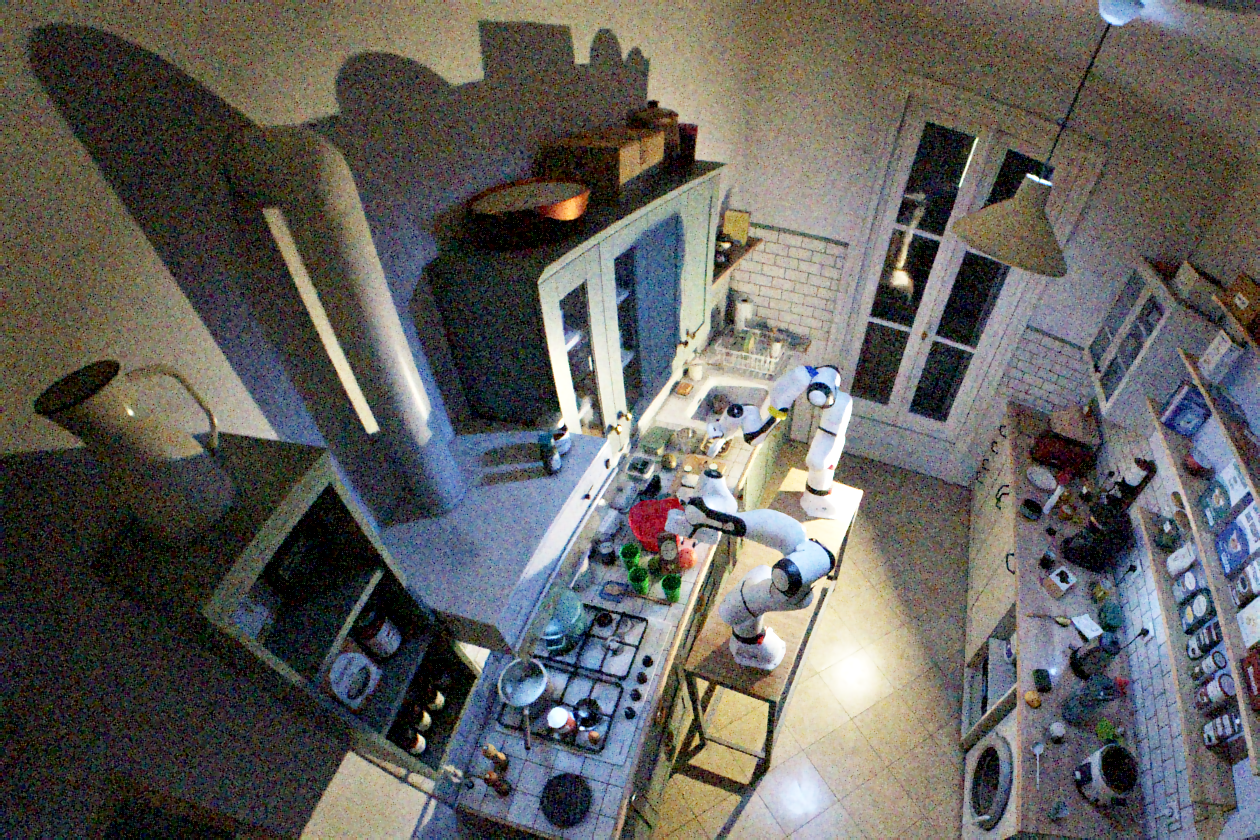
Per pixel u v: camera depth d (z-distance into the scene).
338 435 0.661
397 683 0.781
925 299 2.899
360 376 0.594
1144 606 2.469
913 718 3.046
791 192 2.306
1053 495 2.778
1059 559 2.723
